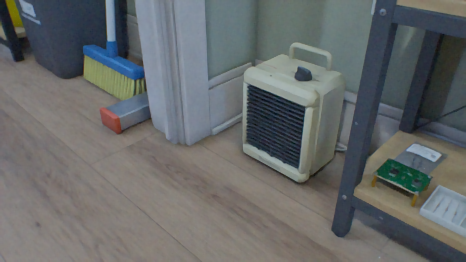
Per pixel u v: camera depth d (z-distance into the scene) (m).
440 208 0.558
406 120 0.722
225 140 0.926
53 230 0.687
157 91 0.895
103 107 0.970
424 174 0.585
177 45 0.777
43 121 1.006
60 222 0.703
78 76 1.243
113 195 0.764
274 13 0.890
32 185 0.791
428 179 0.575
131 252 0.645
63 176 0.815
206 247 0.652
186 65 0.799
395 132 0.776
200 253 0.642
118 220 0.707
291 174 0.778
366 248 0.648
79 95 1.130
